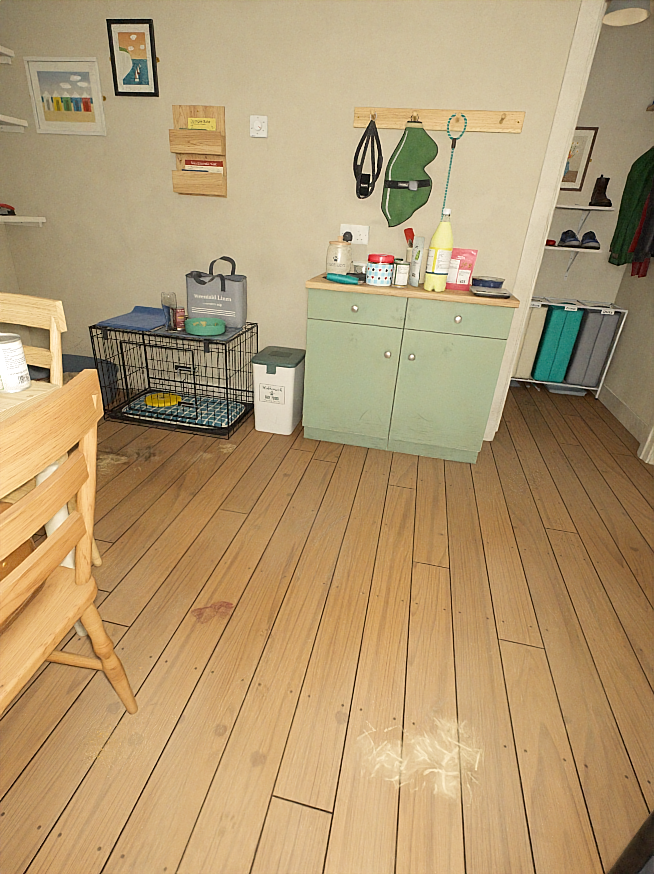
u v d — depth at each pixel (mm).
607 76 2914
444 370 2142
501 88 1967
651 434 2484
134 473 2089
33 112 2410
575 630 1423
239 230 2455
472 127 2033
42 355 1252
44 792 950
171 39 2152
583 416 3084
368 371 2224
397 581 1568
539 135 2007
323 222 2347
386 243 2325
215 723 1099
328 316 2152
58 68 2305
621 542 1845
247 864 866
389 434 2343
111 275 2725
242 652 1279
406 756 1058
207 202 2429
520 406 3184
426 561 1670
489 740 1102
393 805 968
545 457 2493
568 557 1740
